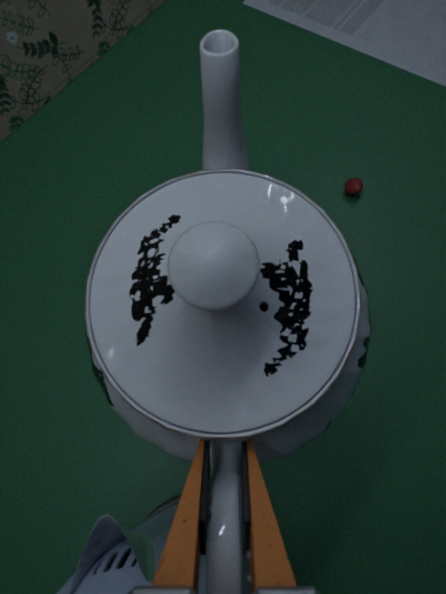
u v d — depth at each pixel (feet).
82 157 1.929
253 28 2.133
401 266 1.539
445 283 1.494
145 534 0.815
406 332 1.442
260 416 0.415
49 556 1.303
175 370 0.415
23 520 1.352
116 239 0.466
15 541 1.331
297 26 2.101
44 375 1.537
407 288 1.503
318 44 2.034
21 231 1.805
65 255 1.730
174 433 0.494
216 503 0.439
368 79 1.909
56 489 1.377
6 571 1.300
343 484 1.285
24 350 1.585
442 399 1.346
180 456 0.543
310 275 0.434
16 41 1.808
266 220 0.447
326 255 0.448
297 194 0.475
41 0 1.789
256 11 2.181
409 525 1.223
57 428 1.455
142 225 0.464
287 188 0.477
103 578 0.671
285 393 0.417
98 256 0.466
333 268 0.446
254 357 0.405
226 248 0.319
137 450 1.395
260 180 0.477
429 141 1.738
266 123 1.879
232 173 0.481
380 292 1.509
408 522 1.226
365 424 1.344
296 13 2.137
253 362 0.407
